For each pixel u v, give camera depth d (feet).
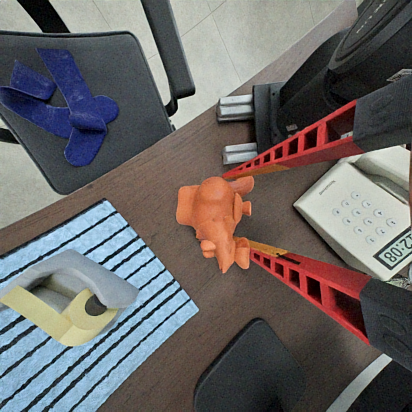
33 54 1.505
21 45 1.496
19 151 2.799
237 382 1.038
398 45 0.441
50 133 1.561
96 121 1.516
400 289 0.251
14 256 0.799
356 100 0.232
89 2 2.830
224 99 0.821
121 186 0.857
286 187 1.043
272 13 3.344
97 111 1.550
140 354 0.943
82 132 1.543
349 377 1.224
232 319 1.049
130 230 0.873
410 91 0.202
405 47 0.443
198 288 0.989
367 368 1.248
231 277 1.025
